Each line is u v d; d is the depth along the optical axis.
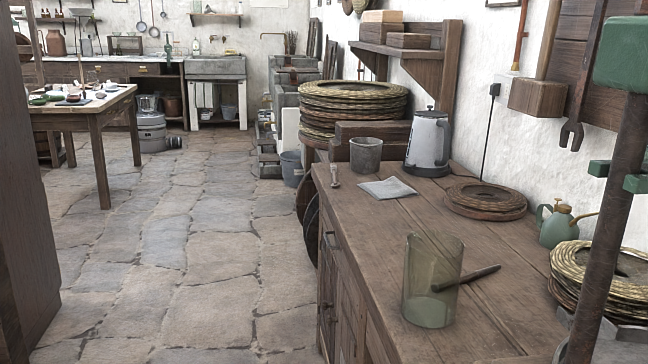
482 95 1.671
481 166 1.693
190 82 5.591
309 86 2.353
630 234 1.038
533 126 1.378
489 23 1.609
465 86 1.800
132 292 2.387
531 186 1.397
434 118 1.616
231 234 3.057
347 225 1.252
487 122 1.642
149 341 2.033
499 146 1.568
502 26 1.528
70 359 1.910
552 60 1.243
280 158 3.892
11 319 1.727
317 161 3.383
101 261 2.683
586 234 1.174
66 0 5.628
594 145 1.139
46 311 2.087
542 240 1.159
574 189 1.213
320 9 5.215
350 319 1.317
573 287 0.873
